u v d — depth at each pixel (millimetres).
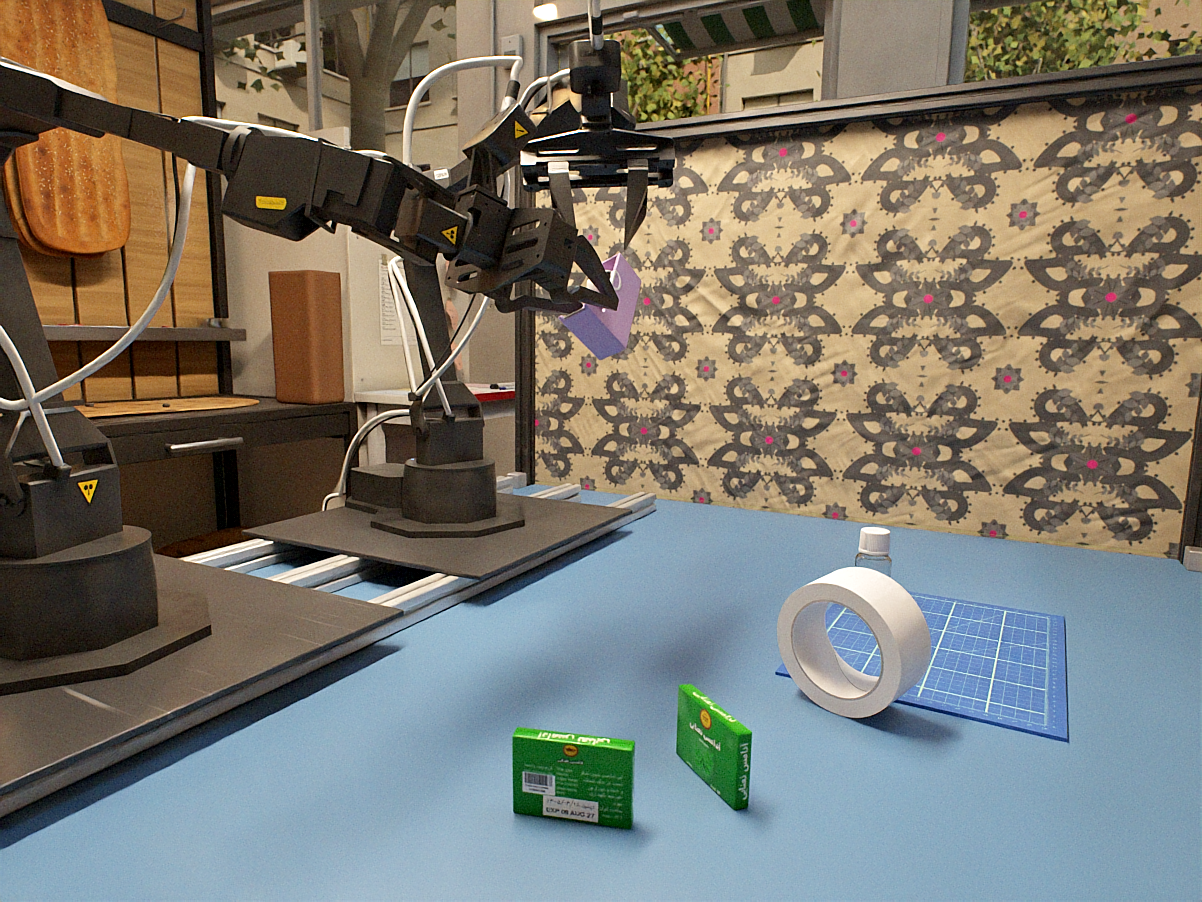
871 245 1201
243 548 949
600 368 1447
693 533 1175
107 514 660
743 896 412
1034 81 1051
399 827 466
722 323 1327
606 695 641
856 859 443
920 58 2585
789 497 1311
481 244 597
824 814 484
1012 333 1127
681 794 503
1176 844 460
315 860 436
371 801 491
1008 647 745
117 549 621
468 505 1026
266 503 2118
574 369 1473
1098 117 1047
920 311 1180
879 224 1192
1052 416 1117
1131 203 1043
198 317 1979
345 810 481
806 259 1249
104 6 1712
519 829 465
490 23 3306
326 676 669
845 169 1204
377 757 542
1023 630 790
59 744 484
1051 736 580
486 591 896
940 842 459
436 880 421
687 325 1357
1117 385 1076
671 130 1302
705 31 4445
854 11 2660
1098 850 454
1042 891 419
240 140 546
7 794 472
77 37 1594
